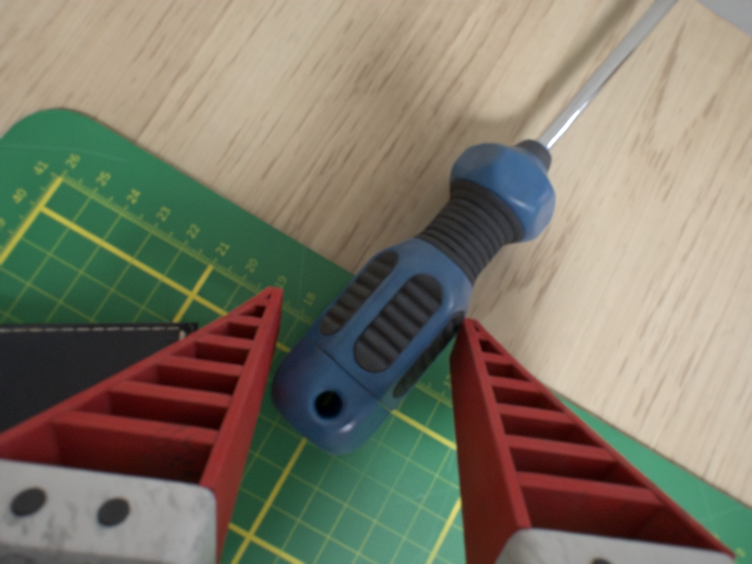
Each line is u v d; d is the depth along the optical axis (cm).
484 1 18.0
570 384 16.8
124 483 8.1
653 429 17.0
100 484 8.0
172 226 15.4
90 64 15.9
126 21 16.2
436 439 15.8
